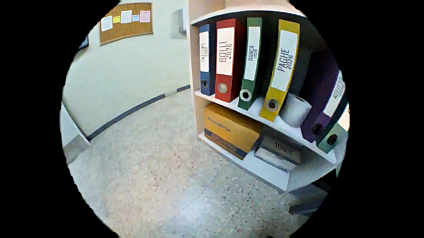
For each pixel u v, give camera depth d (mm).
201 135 687
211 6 226
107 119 836
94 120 655
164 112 1117
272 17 98
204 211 332
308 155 267
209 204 366
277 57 148
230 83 297
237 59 253
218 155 637
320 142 126
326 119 99
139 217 235
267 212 262
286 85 168
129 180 420
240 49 239
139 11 408
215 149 598
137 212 258
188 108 1176
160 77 1285
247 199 364
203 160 607
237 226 238
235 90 344
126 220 181
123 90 909
